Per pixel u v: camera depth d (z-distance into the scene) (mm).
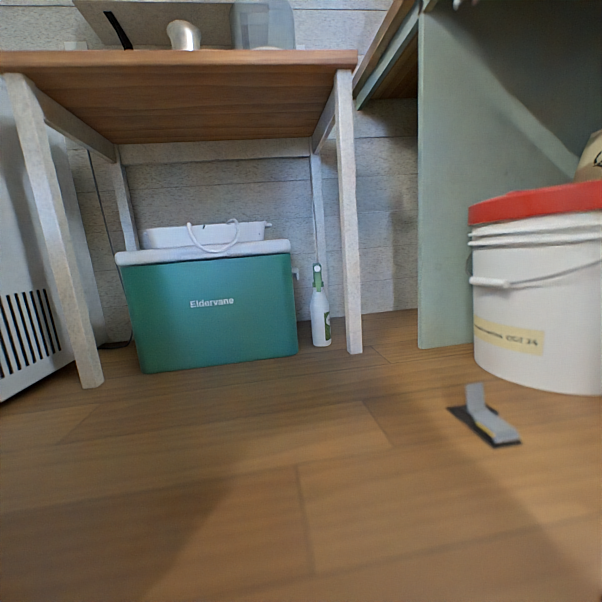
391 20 696
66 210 867
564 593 232
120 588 263
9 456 466
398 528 296
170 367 760
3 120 677
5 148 674
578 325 475
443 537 283
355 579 254
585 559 254
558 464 359
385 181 1129
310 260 1148
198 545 296
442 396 535
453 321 769
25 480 409
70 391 695
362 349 810
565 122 707
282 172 1072
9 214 666
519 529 285
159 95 688
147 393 649
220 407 563
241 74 634
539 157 715
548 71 678
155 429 507
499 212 516
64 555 297
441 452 396
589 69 690
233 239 713
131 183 1013
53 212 620
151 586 262
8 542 317
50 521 339
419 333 774
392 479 358
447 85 654
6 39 893
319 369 700
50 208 618
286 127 926
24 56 550
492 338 584
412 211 1166
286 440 448
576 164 731
